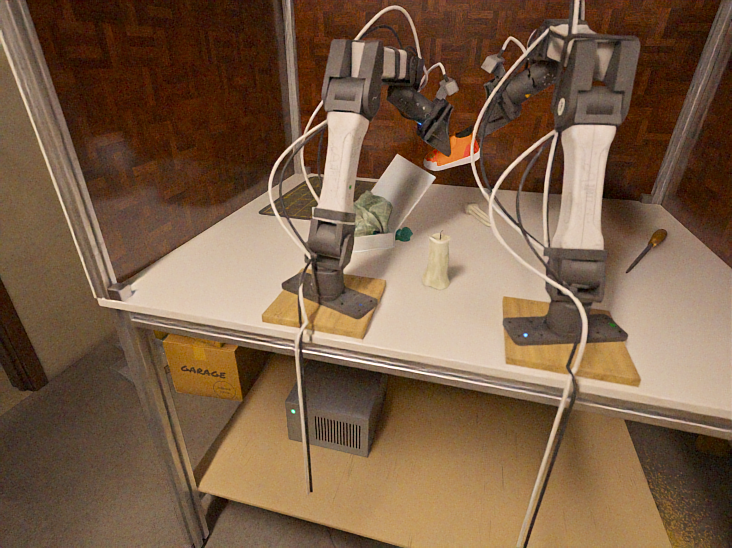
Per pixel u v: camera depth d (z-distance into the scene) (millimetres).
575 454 1312
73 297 1946
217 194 1193
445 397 1514
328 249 767
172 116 981
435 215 1292
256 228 1178
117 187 855
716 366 689
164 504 1394
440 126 1002
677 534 1338
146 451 1573
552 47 787
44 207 1760
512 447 1330
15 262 1683
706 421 648
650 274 968
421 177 1063
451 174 1560
